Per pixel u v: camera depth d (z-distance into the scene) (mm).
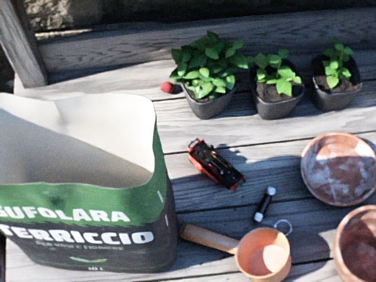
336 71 907
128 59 1049
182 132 986
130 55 1038
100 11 983
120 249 739
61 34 1019
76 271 874
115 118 657
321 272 852
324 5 1028
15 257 889
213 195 926
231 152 962
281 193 921
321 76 937
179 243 889
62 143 725
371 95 1003
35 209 627
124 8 977
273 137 972
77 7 956
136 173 797
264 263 856
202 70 871
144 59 1054
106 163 773
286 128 979
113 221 643
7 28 887
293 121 985
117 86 1040
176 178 944
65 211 622
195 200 924
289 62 954
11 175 792
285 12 1026
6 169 774
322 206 906
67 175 815
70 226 668
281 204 912
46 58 1018
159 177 621
